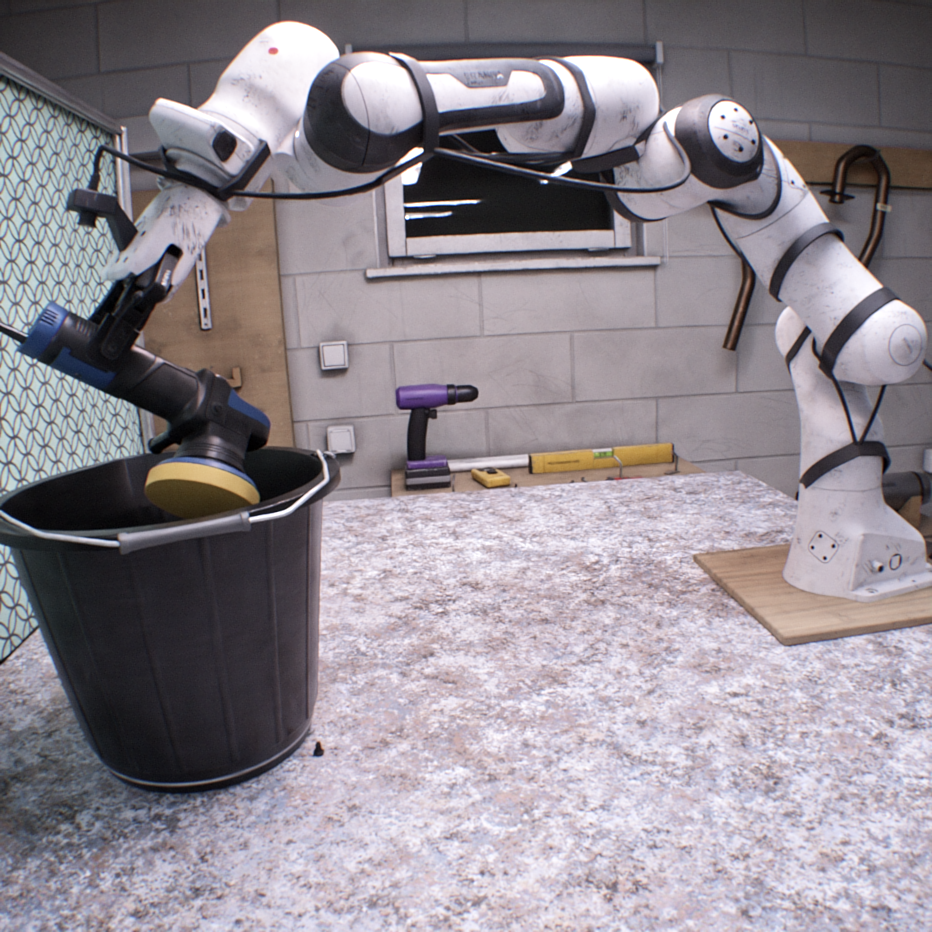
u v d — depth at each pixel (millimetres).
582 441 2195
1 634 917
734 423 2235
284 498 607
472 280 2059
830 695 750
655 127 799
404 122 593
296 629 671
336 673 871
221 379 682
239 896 520
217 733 627
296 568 655
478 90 635
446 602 1063
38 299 1089
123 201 1430
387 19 1875
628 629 945
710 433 2233
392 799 637
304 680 700
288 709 679
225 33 1835
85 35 1788
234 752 641
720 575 1064
